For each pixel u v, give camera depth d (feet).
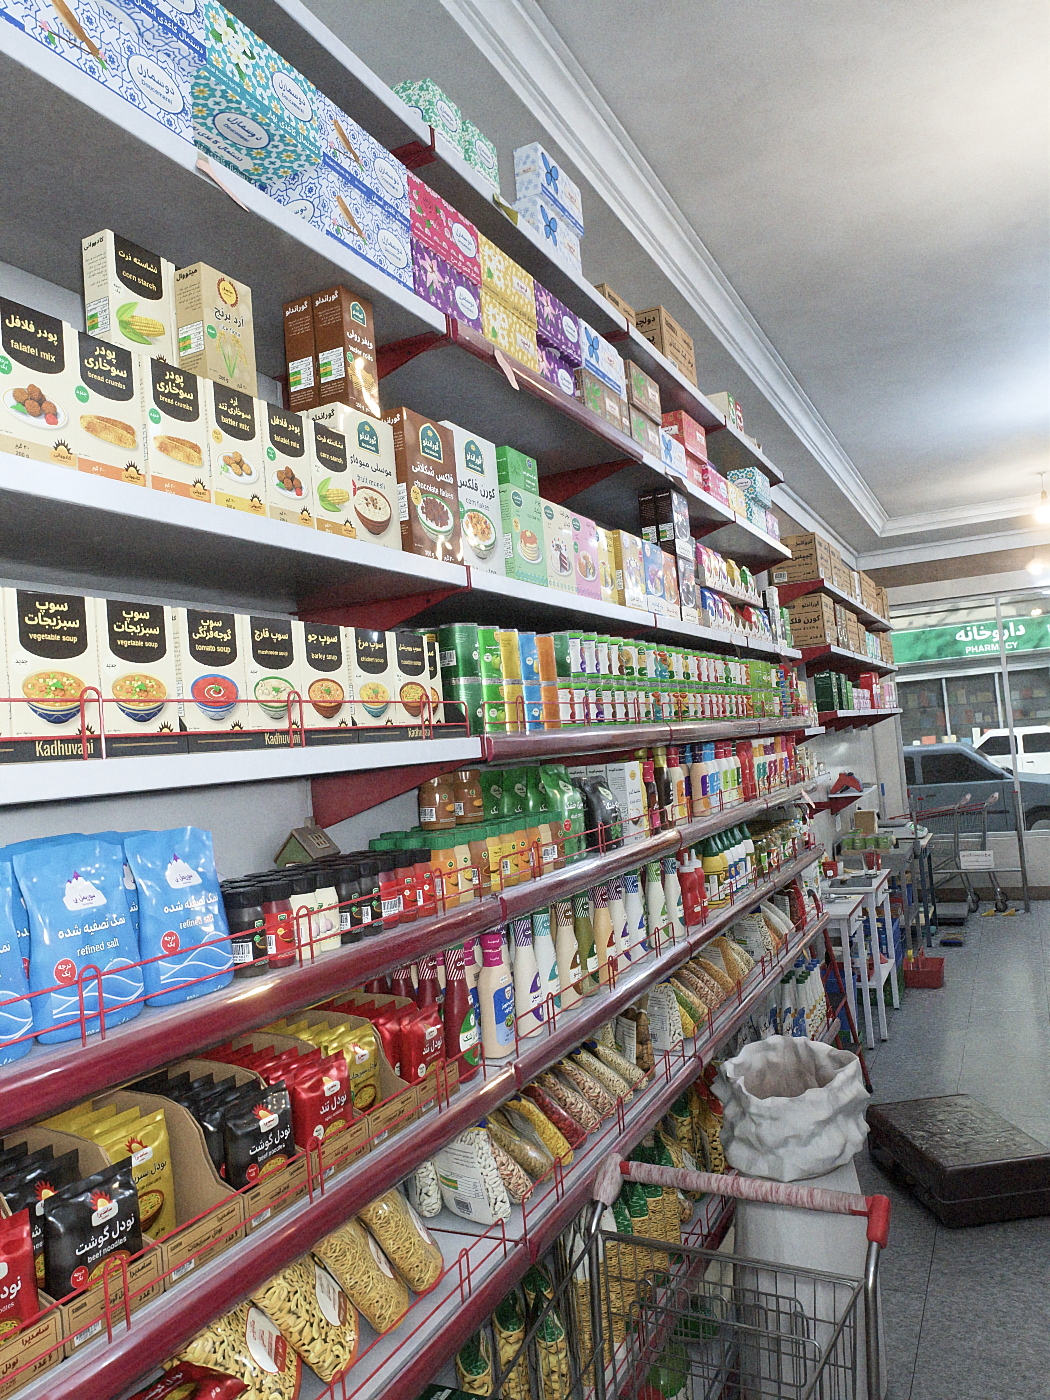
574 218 7.934
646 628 8.651
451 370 6.348
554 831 6.689
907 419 19.273
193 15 4.062
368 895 4.645
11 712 3.124
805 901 13.831
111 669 3.488
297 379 5.178
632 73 8.508
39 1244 3.325
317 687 4.512
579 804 7.159
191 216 4.321
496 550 6.340
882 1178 12.543
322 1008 5.465
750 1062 9.059
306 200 4.939
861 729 29.230
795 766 14.057
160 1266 3.415
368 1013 5.182
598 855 7.298
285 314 5.216
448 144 6.192
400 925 4.983
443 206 6.000
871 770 30.488
